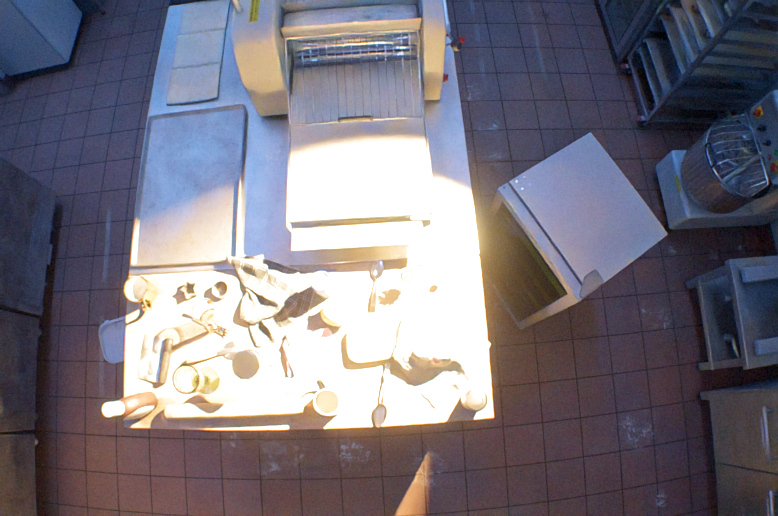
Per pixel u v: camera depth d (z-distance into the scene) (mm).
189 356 1493
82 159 2681
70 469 2205
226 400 1457
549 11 2944
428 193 1489
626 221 1654
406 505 2186
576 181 1694
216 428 1433
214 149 1683
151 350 1491
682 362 2350
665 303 2435
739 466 1901
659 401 2299
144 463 2226
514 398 2319
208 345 1502
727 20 1744
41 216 2352
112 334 2071
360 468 2234
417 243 1589
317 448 2259
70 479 2189
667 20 2290
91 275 2489
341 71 1610
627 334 2395
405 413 1448
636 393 2313
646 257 2504
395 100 1577
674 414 2279
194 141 1693
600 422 2279
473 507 2180
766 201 2129
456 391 1464
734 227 2548
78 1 2868
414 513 2175
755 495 1740
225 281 1558
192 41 1811
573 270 1610
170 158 1677
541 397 2318
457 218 1611
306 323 1517
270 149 1682
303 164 1517
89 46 2919
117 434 2262
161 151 1685
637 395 2310
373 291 1548
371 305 1523
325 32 1452
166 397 1457
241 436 2272
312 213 1474
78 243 2538
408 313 1529
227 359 1491
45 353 2368
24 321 2148
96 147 2701
